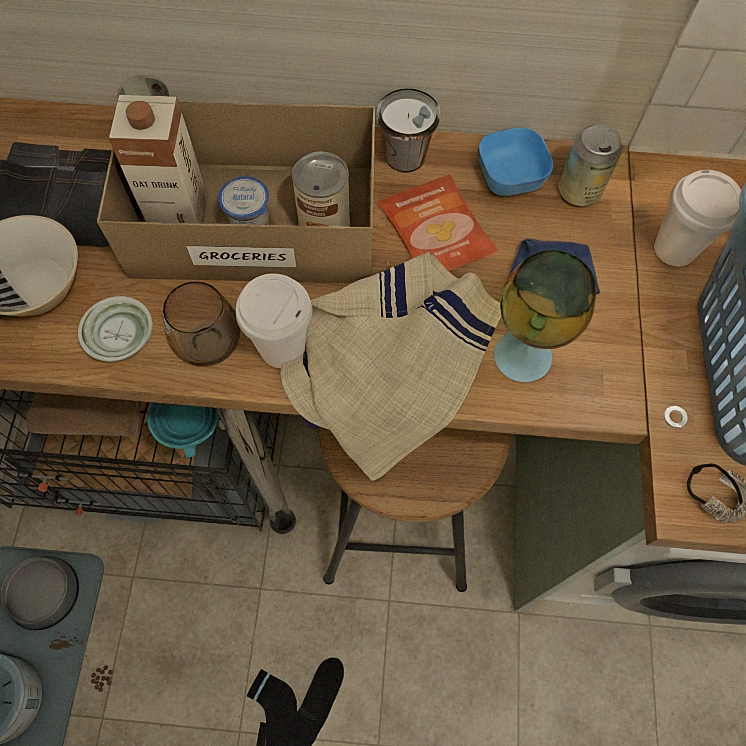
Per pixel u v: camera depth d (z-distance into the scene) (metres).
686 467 0.915
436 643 1.684
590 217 1.071
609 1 0.912
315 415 0.954
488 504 1.820
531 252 1.008
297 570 1.748
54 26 1.023
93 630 1.687
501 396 0.952
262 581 1.737
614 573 1.263
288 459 1.862
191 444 1.338
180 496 1.788
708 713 1.630
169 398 0.962
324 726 1.610
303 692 1.638
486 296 0.997
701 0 0.890
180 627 1.692
